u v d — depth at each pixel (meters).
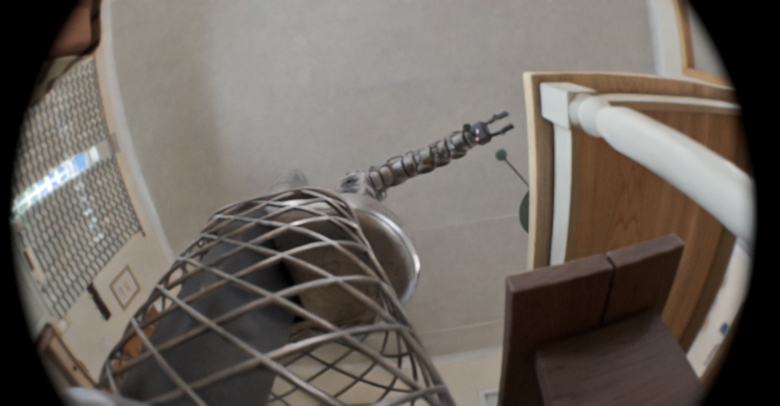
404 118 2.433
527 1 1.958
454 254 2.933
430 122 2.437
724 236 0.648
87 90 1.817
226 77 2.302
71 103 1.656
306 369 3.713
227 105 2.406
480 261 2.959
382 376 3.504
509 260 2.947
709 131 0.531
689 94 0.501
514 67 2.203
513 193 2.657
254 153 2.584
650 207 0.642
